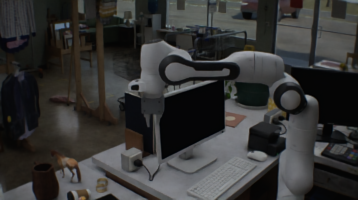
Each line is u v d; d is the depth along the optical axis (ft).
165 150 5.544
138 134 6.292
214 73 3.811
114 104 18.084
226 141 7.123
